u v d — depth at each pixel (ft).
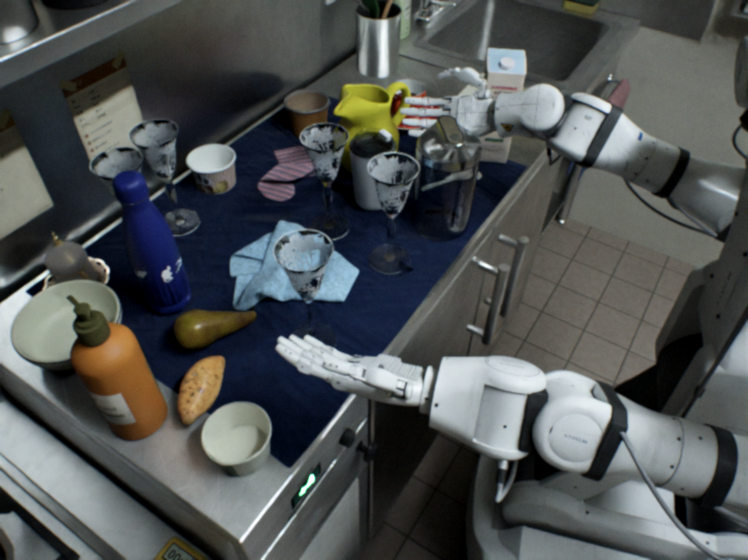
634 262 7.226
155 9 2.551
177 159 4.029
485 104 3.456
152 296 3.063
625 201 7.175
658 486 2.086
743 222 2.305
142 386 2.517
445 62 5.167
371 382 1.984
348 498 3.610
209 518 2.463
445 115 3.324
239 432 2.703
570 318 6.617
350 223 3.717
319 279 2.667
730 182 3.058
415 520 5.078
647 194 6.959
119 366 2.355
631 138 3.098
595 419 1.977
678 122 6.254
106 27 2.390
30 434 3.363
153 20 3.414
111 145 3.519
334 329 3.144
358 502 3.866
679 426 2.061
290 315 3.207
